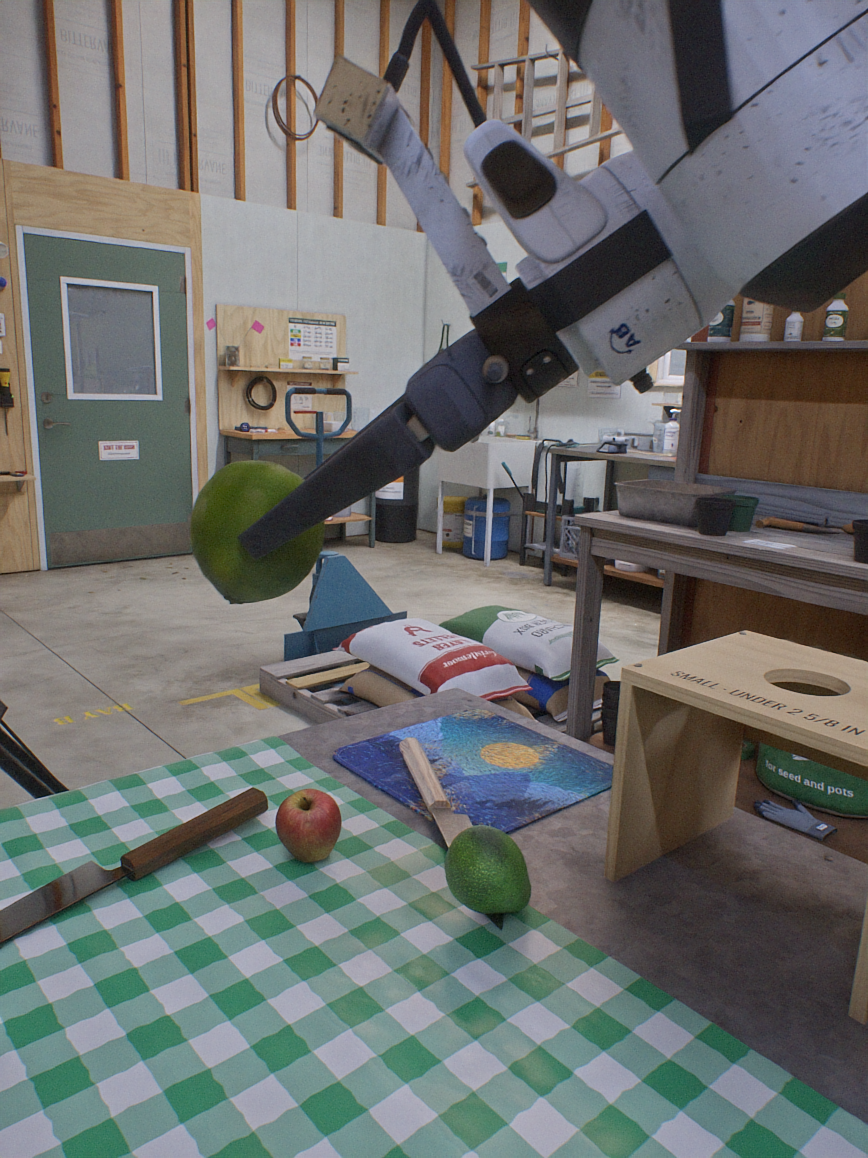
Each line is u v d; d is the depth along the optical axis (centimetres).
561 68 566.8
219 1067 55.5
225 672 380.7
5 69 496.8
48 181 514.6
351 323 671.3
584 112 580.0
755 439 282.5
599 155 566.0
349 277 662.1
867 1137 52.0
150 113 553.0
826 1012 62.5
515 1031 59.4
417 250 698.4
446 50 40.1
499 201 36.9
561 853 82.3
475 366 37.8
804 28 25.4
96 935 67.8
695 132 27.7
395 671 304.6
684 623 312.1
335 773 97.2
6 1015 59.1
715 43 26.1
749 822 89.5
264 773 96.3
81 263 535.6
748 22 25.7
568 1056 57.3
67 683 360.7
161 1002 61.0
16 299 515.9
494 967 65.8
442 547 680.5
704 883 78.2
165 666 385.6
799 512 271.6
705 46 26.2
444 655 296.9
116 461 573.8
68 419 548.7
